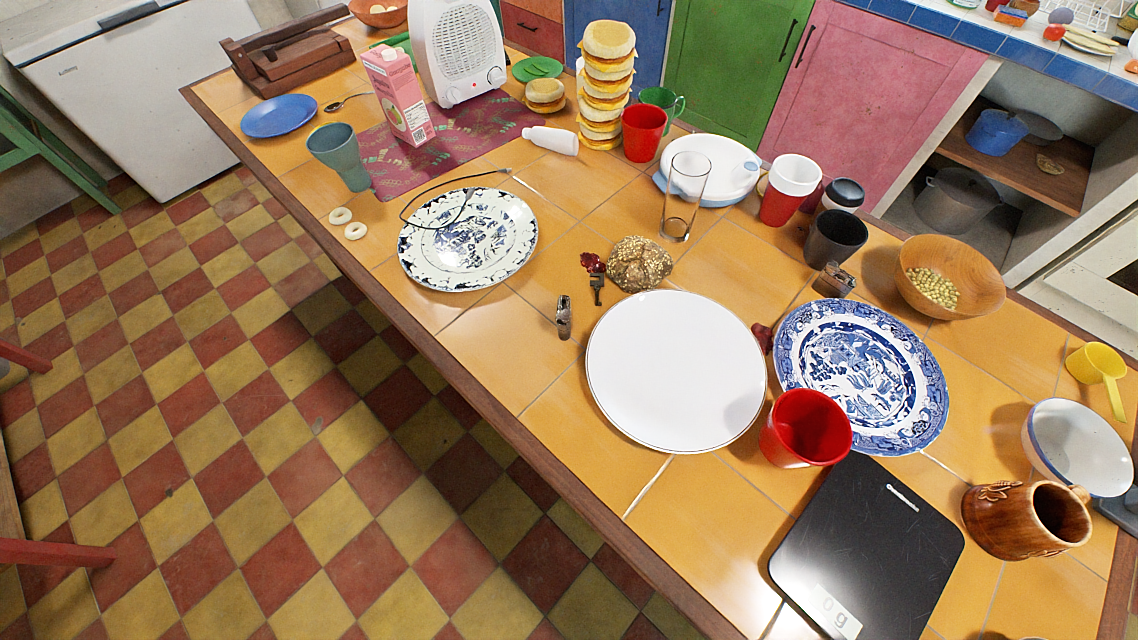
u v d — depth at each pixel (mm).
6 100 1729
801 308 654
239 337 1664
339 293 1782
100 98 1652
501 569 1228
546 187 843
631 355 628
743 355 620
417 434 1450
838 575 462
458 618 1160
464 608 1174
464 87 970
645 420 571
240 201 2110
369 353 1624
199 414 1484
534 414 587
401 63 780
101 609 1145
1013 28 1249
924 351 613
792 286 707
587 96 816
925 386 586
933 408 566
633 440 567
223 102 1042
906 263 703
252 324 1698
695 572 482
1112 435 511
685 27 1956
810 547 479
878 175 1781
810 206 768
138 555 1228
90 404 1501
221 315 1723
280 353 1624
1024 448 531
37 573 1187
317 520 1297
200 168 2096
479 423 1472
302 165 891
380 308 688
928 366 601
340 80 1086
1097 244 1364
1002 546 465
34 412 1480
